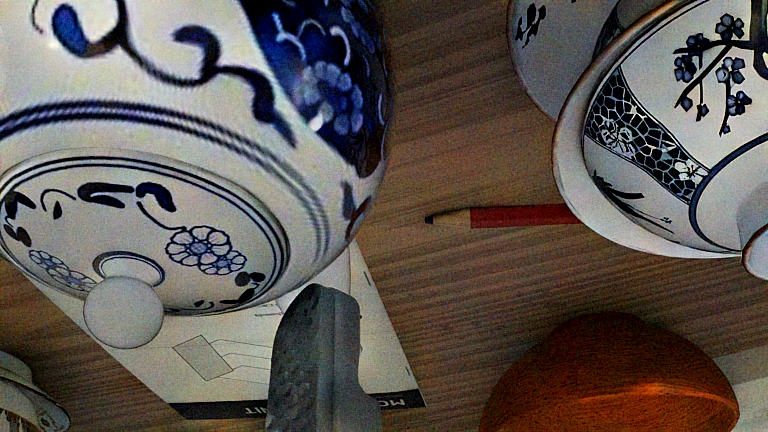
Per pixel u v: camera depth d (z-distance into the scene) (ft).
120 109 0.385
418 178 0.867
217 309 0.534
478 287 1.075
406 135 0.806
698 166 0.474
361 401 0.472
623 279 1.057
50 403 1.326
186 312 0.535
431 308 1.127
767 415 1.404
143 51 0.381
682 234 0.545
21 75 0.383
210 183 0.417
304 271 0.510
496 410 1.058
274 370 0.531
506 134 0.803
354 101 0.451
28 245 0.458
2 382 1.260
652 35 0.457
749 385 1.258
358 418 0.460
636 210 0.549
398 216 0.930
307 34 0.422
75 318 1.161
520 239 0.971
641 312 1.143
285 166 0.427
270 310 1.120
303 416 0.460
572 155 0.555
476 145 0.818
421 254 1.002
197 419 1.534
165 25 0.384
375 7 0.497
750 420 1.423
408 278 1.054
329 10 0.439
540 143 0.814
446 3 0.657
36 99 0.384
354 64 0.450
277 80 0.409
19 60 0.383
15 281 1.080
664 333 1.041
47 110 0.385
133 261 0.451
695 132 0.460
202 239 0.445
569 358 1.012
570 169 0.564
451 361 1.288
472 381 1.363
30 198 0.420
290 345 0.527
